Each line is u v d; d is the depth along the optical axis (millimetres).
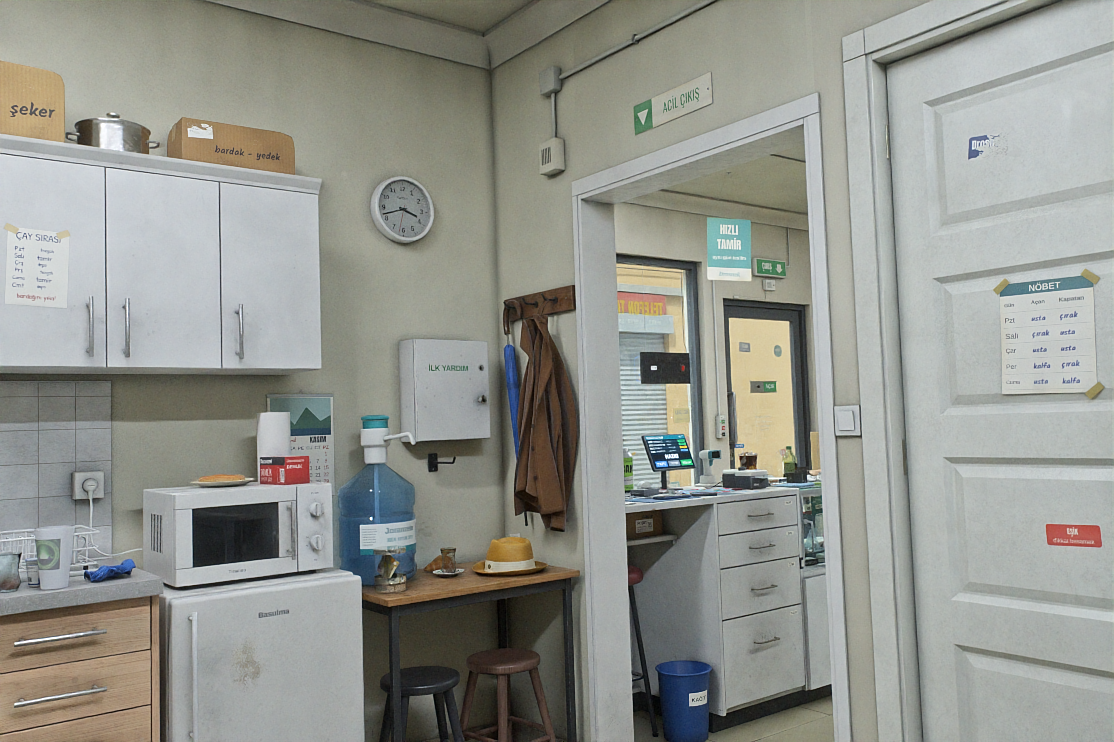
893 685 2389
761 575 3961
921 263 2413
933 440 2382
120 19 3051
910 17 2368
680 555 3965
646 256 6493
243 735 2568
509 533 3789
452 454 3690
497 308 3865
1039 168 2181
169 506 2655
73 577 2537
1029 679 2190
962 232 2325
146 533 2849
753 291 7093
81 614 2376
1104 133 2071
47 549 2329
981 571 2283
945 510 2355
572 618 3380
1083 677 2103
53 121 2713
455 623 3649
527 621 3685
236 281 2907
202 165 2846
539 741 3321
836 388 2550
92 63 2991
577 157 3459
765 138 2764
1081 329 2103
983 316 2284
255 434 3225
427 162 3709
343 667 2753
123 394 2980
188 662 2494
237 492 2713
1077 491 2108
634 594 3843
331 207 3450
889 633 2399
